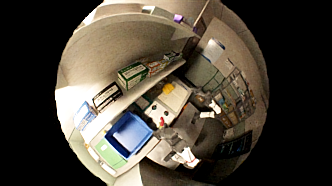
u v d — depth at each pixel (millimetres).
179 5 205
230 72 1441
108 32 159
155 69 436
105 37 168
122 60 380
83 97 215
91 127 173
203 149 1382
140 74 336
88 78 219
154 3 137
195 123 939
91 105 227
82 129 118
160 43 552
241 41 484
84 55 122
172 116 824
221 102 1811
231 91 1681
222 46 1194
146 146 555
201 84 2401
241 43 537
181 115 949
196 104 2221
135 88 371
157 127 676
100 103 220
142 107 765
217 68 1713
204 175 617
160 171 479
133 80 322
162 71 513
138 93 361
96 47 163
